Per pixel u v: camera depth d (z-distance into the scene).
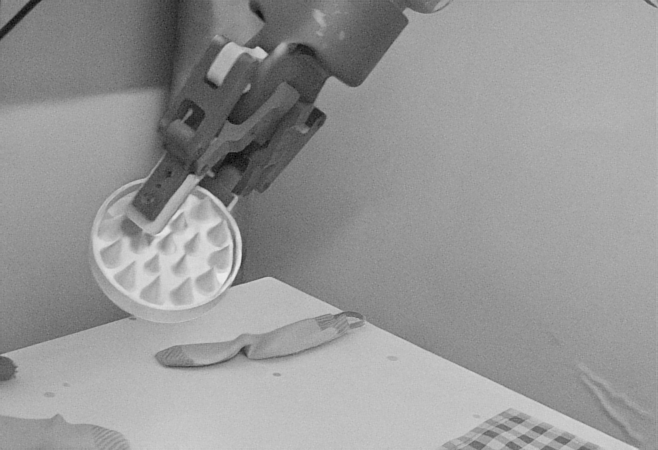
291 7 0.659
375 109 1.429
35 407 1.066
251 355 1.203
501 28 1.302
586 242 1.282
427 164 1.395
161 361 1.171
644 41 1.200
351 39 0.663
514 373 1.368
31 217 1.345
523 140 1.309
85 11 1.311
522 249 1.334
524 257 1.334
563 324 1.317
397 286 1.453
